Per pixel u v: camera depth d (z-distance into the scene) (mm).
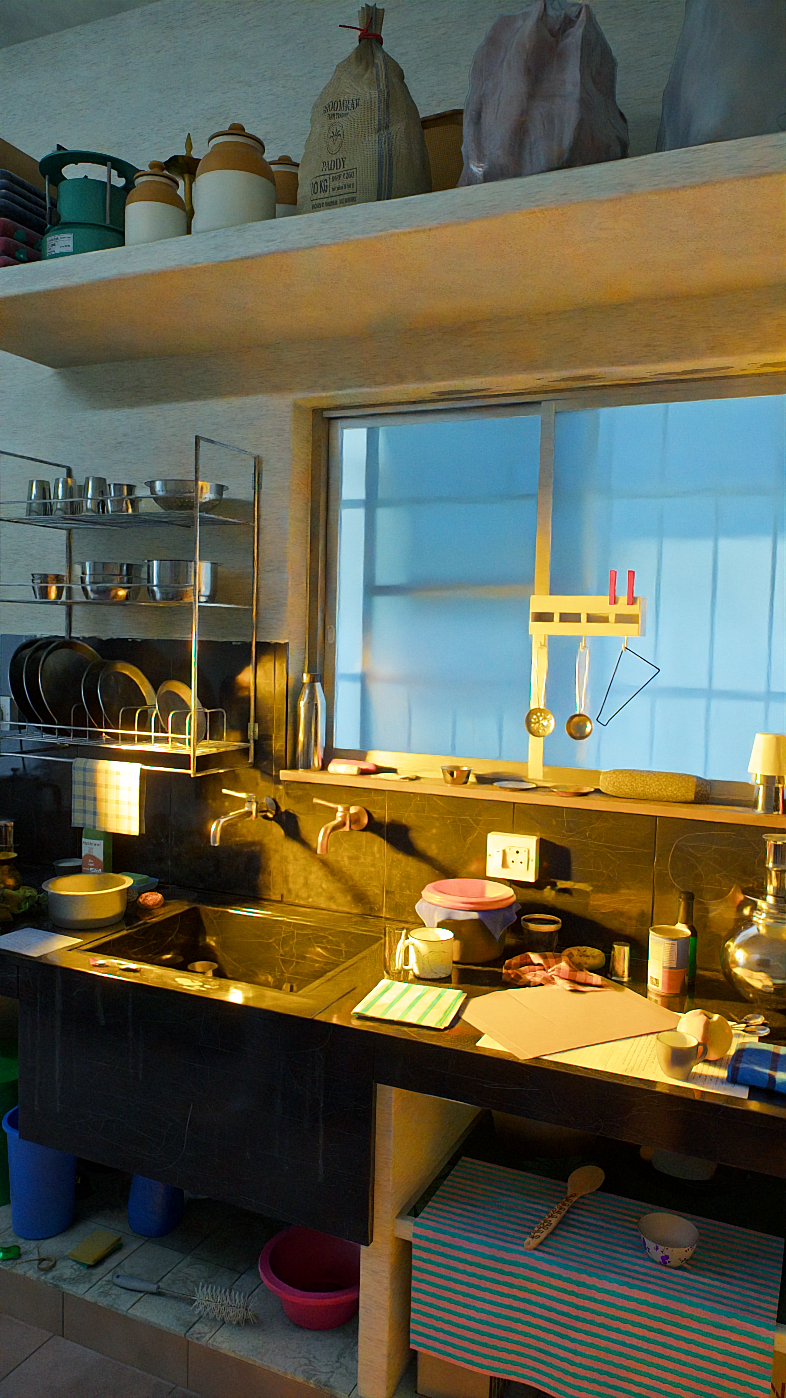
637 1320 1534
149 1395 1868
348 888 2349
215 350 2436
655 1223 1649
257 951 2339
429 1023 1683
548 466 2200
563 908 2133
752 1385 1467
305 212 1841
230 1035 1787
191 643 2503
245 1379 1826
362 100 1796
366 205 1724
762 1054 1569
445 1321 1671
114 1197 2323
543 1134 1898
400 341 2230
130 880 2280
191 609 2502
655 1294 1527
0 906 2145
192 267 1885
